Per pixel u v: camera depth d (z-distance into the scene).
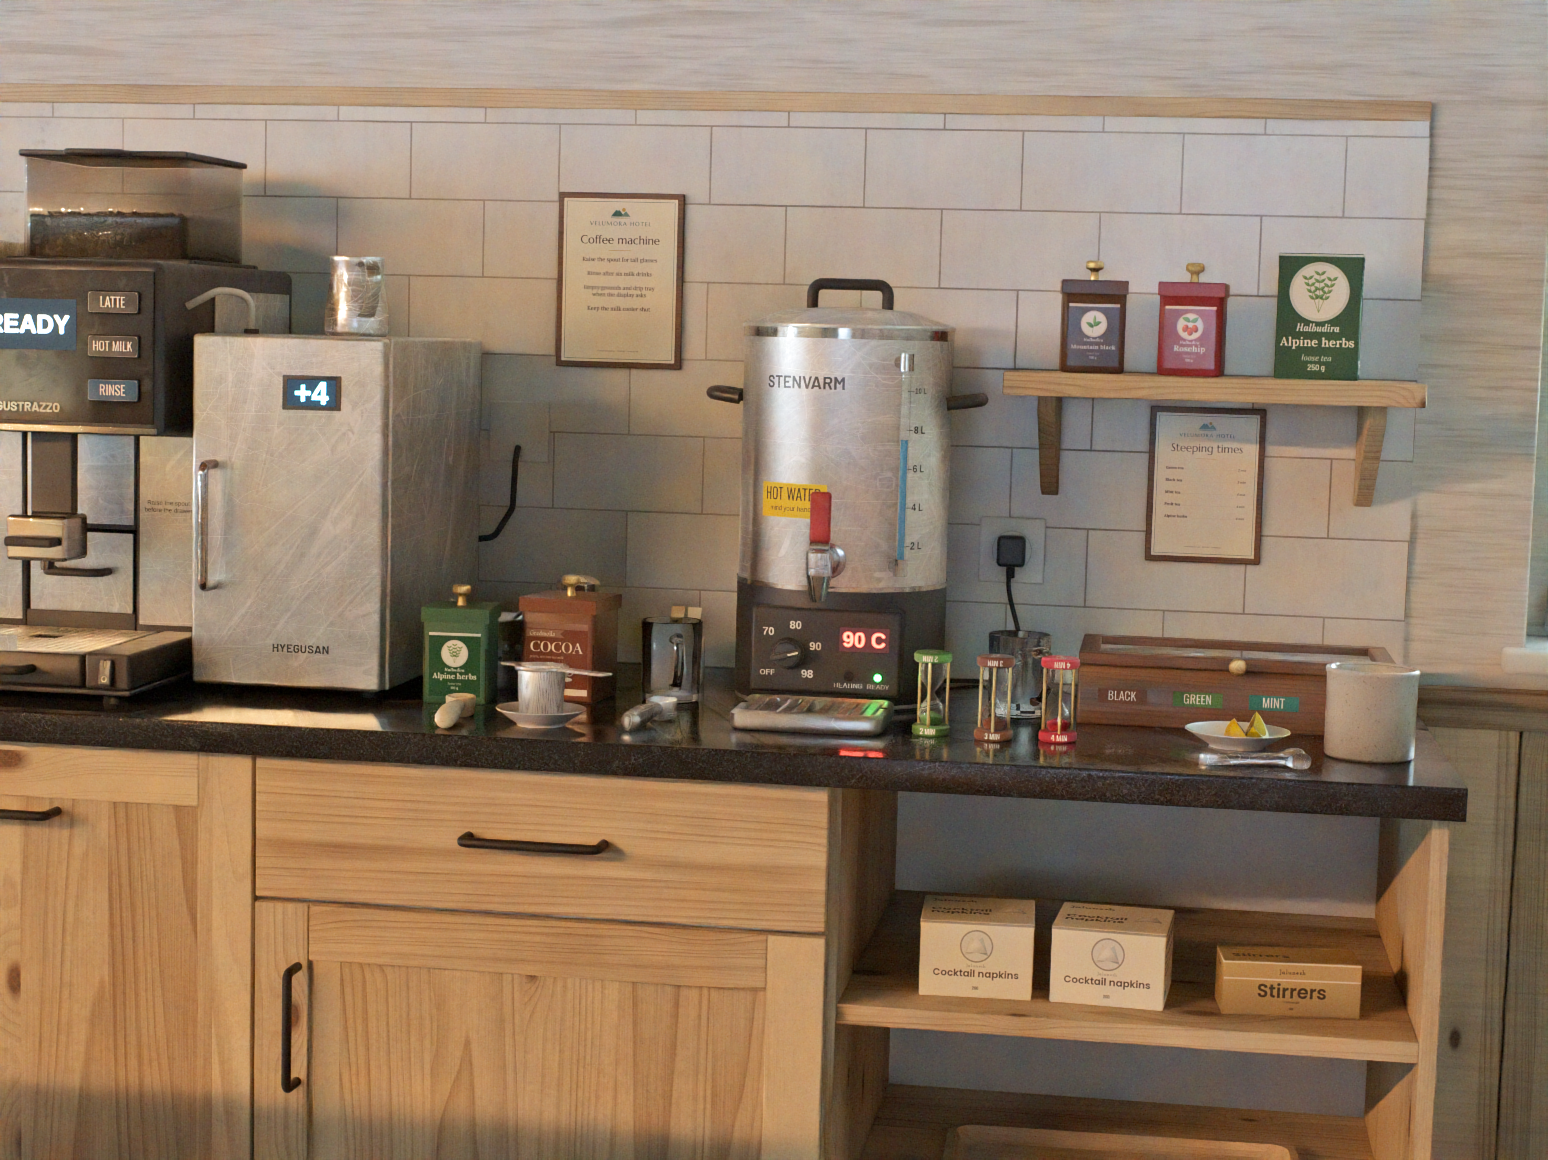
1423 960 2.601
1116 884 3.227
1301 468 3.144
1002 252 3.178
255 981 2.774
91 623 3.043
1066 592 3.205
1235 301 3.138
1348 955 2.728
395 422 2.892
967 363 3.198
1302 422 3.139
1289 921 3.147
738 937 2.683
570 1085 2.735
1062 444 3.188
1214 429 3.148
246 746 2.719
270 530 2.879
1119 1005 2.715
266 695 2.926
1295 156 3.111
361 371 2.845
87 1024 2.818
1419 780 2.562
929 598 2.948
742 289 3.234
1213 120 3.122
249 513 2.881
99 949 2.807
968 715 2.923
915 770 2.607
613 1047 2.724
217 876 2.769
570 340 3.266
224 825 2.763
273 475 2.872
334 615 2.876
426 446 3.017
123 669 2.803
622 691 3.040
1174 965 2.908
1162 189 3.140
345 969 2.763
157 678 2.881
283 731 2.711
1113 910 2.804
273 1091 2.783
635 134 3.237
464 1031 2.748
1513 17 3.064
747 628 2.968
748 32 3.212
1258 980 2.694
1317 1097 3.212
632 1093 2.725
